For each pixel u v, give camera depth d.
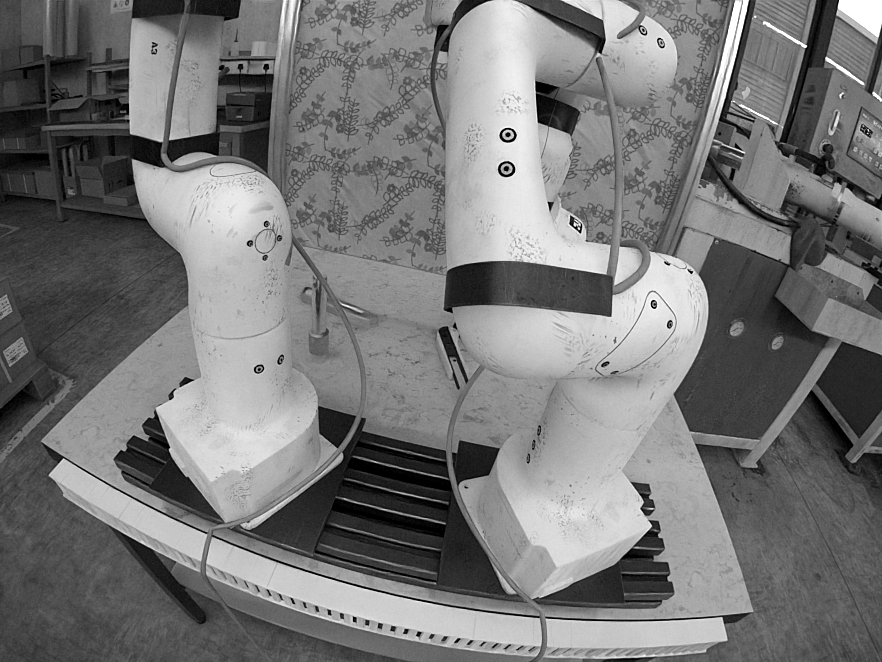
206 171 0.230
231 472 0.278
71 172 2.575
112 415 0.408
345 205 0.862
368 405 0.536
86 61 2.359
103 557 0.740
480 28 0.192
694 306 0.214
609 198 0.780
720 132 1.383
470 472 0.415
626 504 0.314
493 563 0.296
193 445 0.285
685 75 0.628
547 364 0.197
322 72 0.719
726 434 1.410
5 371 0.913
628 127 0.703
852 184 1.111
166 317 1.675
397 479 0.425
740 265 1.062
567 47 0.218
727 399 1.320
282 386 0.314
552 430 0.288
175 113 0.251
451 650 0.631
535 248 0.181
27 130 2.367
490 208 0.185
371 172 0.819
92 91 2.511
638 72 0.235
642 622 0.321
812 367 1.205
